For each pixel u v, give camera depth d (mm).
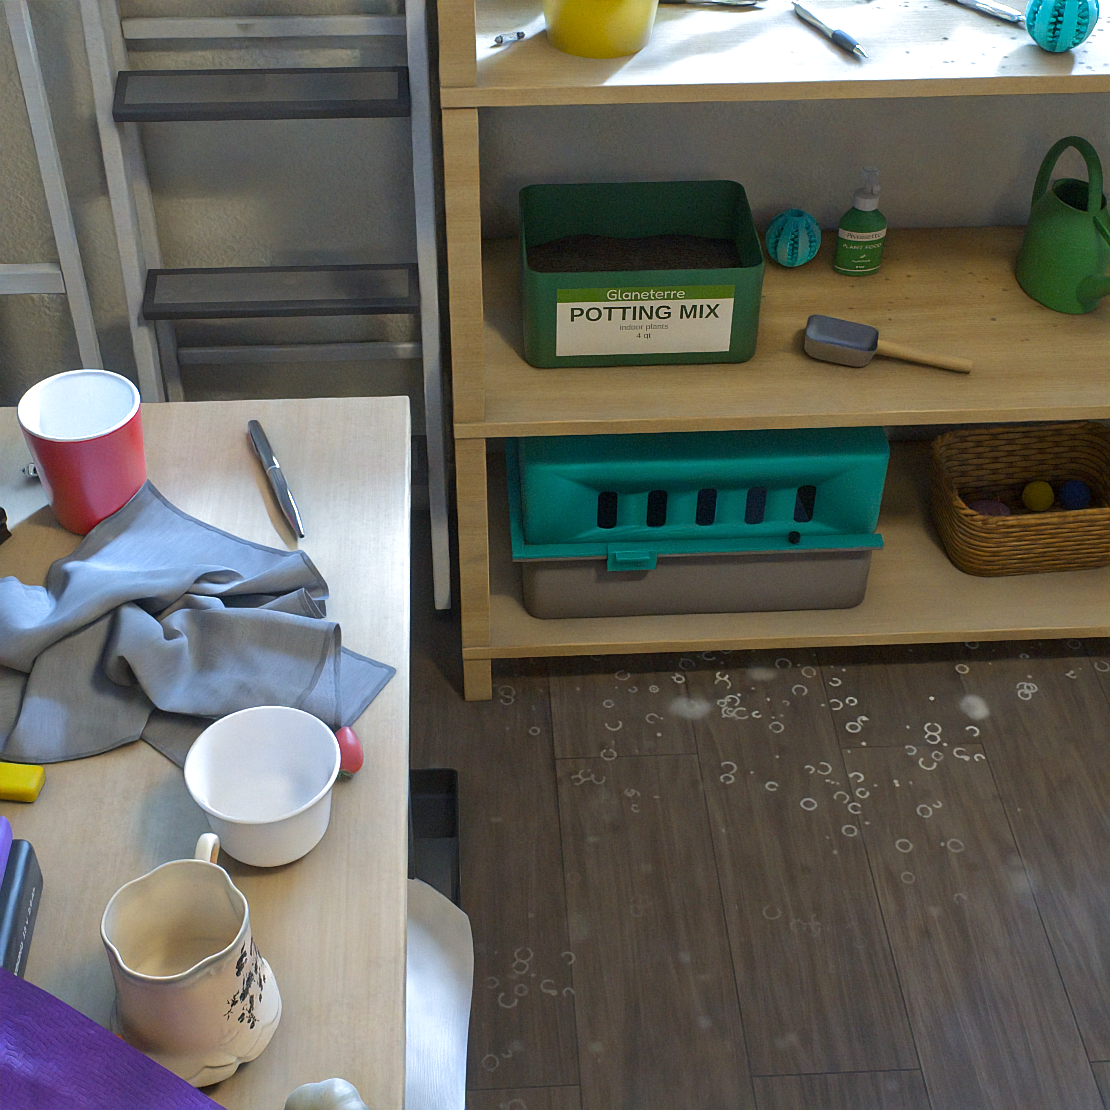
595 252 2036
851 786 2067
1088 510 2129
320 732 945
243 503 1187
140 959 861
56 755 1006
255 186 2104
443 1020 1502
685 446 2005
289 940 910
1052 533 2147
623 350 1936
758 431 2028
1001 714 2160
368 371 2299
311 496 1193
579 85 1611
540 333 1915
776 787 2065
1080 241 1984
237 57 1991
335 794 987
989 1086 1762
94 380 1153
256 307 1987
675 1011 1826
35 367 2264
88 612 1034
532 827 2015
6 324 2217
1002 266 2123
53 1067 790
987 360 1969
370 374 2302
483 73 1629
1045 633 2141
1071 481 2284
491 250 2145
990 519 2117
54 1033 796
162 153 2068
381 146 2078
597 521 2251
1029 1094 1756
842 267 2098
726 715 2155
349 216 2139
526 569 2097
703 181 2020
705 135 2093
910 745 2118
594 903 1933
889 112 2087
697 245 2042
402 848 958
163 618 1069
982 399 1911
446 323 2254
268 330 2246
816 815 2032
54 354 2252
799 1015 1824
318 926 917
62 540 1156
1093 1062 1784
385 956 903
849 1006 1833
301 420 1260
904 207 2177
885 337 2003
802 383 1932
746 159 2118
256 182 2101
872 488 2025
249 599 1097
